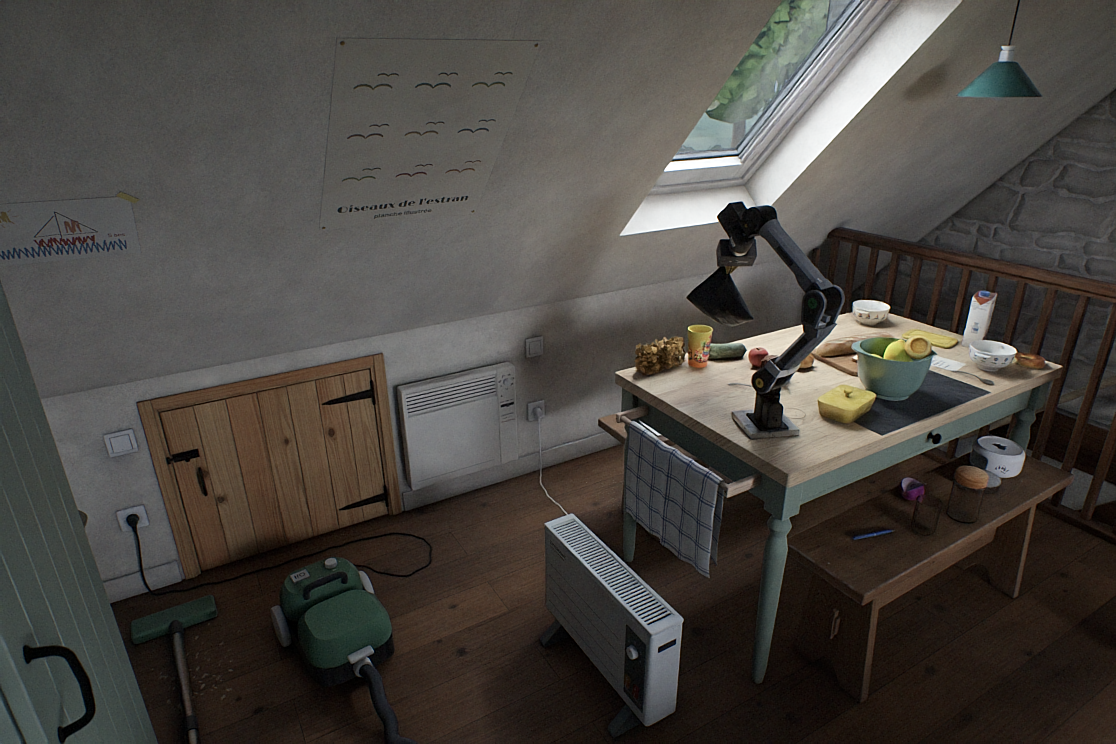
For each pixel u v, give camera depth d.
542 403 3.038
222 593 2.417
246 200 1.657
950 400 2.063
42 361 1.911
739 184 2.944
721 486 1.819
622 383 2.259
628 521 2.475
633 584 1.873
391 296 2.335
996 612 2.294
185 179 1.525
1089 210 3.370
